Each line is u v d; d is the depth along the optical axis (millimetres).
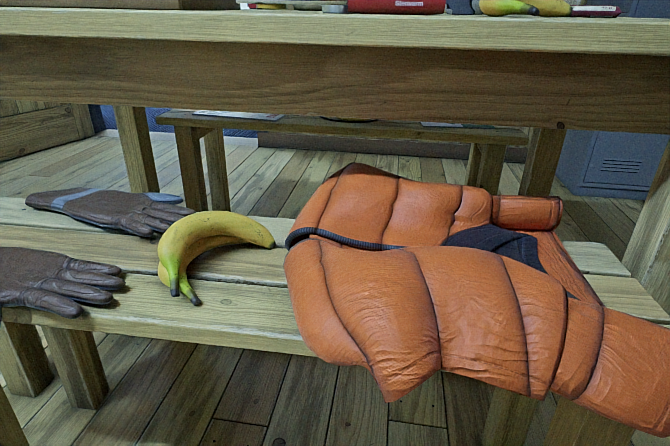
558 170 2164
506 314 356
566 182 2054
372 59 507
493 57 486
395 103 526
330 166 2274
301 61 521
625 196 1929
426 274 375
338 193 581
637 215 1778
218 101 559
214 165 1568
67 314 443
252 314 470
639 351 354
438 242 542
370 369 321
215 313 470
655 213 555
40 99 597
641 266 575
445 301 364
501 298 366
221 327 450
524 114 509
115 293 500
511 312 357
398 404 906
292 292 414
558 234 1615
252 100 552
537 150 1039
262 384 947
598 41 413
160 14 464
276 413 880
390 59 504
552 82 489
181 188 1955
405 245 536
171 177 2076
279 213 1734
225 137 2725
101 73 567
